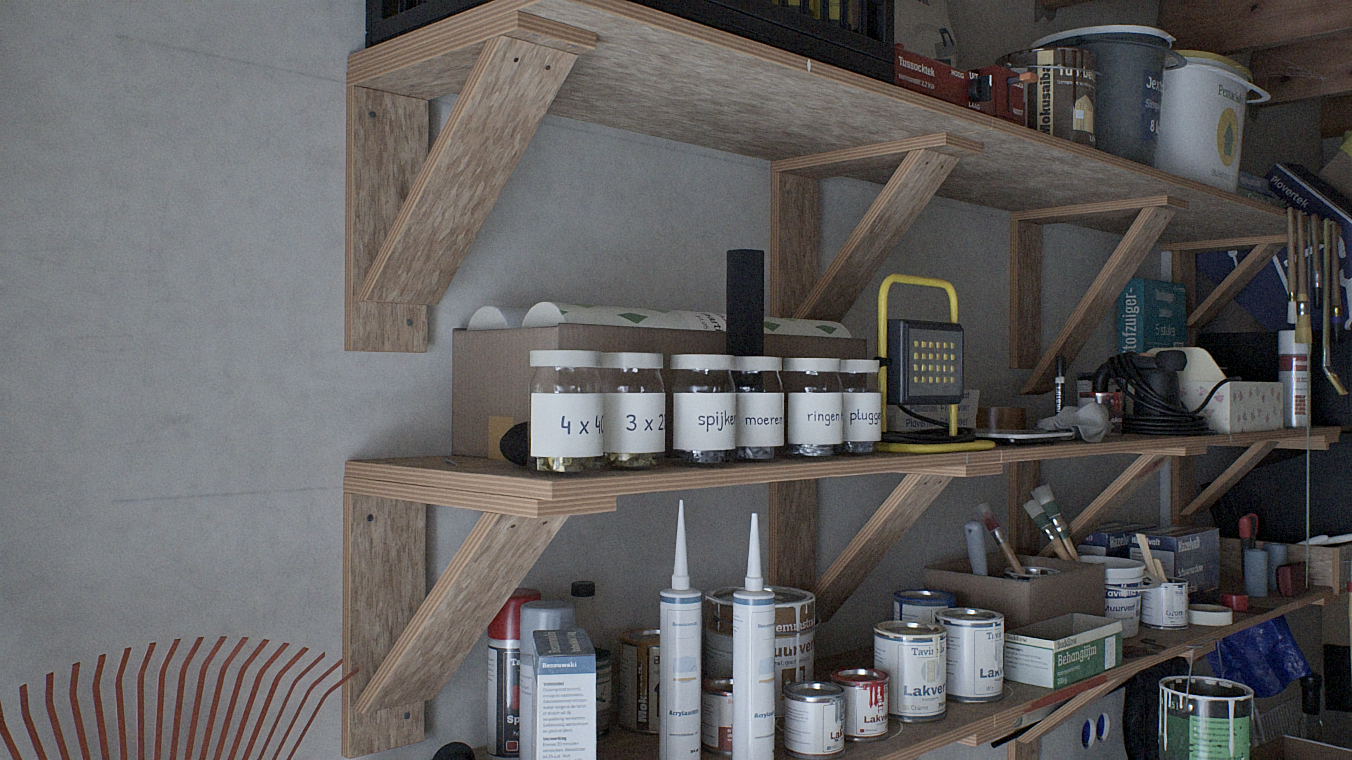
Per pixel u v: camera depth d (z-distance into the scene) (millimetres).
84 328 1141
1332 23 2641
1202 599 2423
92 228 1146
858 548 1736
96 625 1149
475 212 1291
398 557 1367
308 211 1306
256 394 1264
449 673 1341
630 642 1531
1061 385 2114
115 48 1161
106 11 1155
